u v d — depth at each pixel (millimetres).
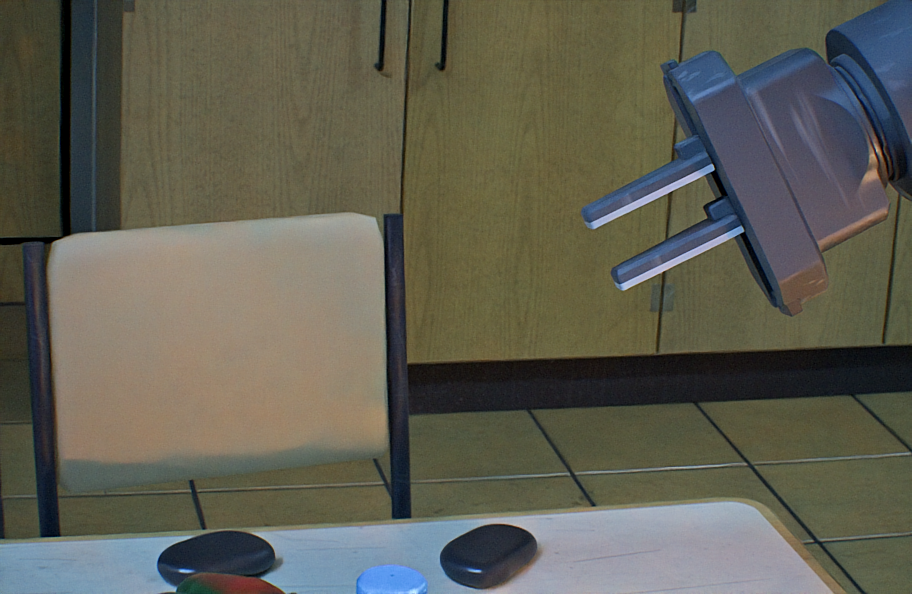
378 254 1925
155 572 1364
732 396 3806
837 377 3845
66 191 4300
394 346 1945
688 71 932
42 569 1357
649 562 1419
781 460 3552
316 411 1921
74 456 1833
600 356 3630
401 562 1401
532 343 3592
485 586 1364
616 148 3517
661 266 941
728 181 928
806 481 3469
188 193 3371
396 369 1948
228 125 3352
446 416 3673
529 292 3561
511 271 3542
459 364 3662
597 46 3453
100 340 1829
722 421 3712
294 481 3372
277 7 3310
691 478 3463
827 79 928
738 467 3516
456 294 3532
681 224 3587
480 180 3479
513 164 3484
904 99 913
